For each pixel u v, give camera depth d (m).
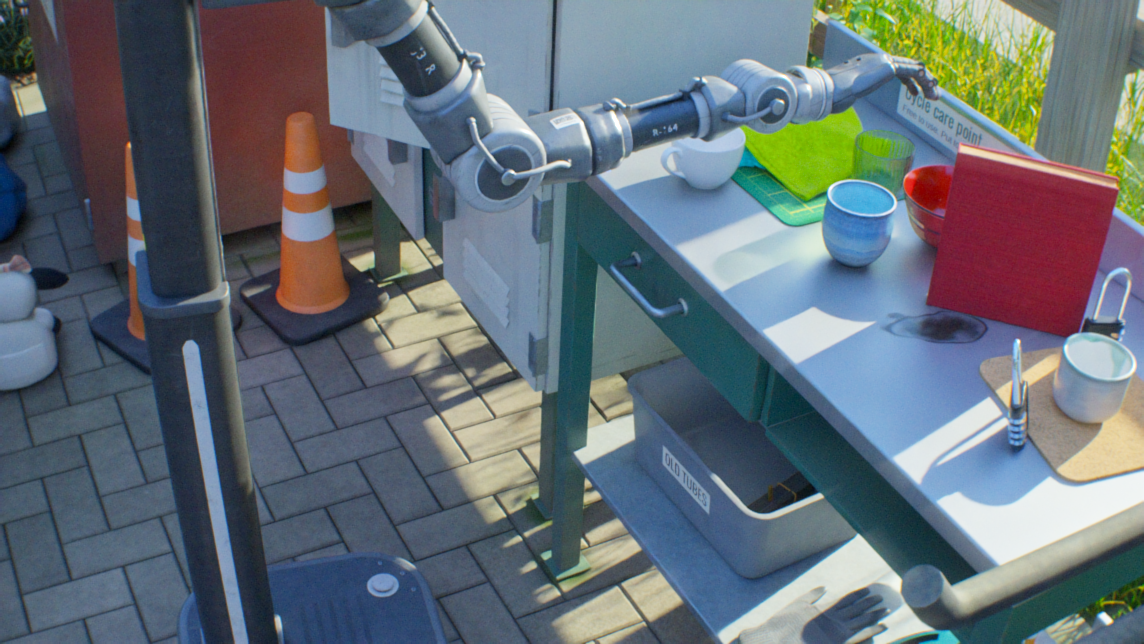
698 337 1.748
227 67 2.928
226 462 1.587
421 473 2.614
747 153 1.862
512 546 2.460
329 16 2.098
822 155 1.857
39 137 3.650
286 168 2.835
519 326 2.321
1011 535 1.293
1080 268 1.516
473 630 2.290
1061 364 1.420
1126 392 1.481
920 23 4.205
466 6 1.986
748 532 1.959
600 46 2.006
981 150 1.504
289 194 2.856
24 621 2.227
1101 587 1.434
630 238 1.851
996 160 1.483
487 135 1.321
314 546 2.433
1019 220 1.511
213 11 2.839
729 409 2.323
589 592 2.382
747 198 1.798
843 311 1.595
